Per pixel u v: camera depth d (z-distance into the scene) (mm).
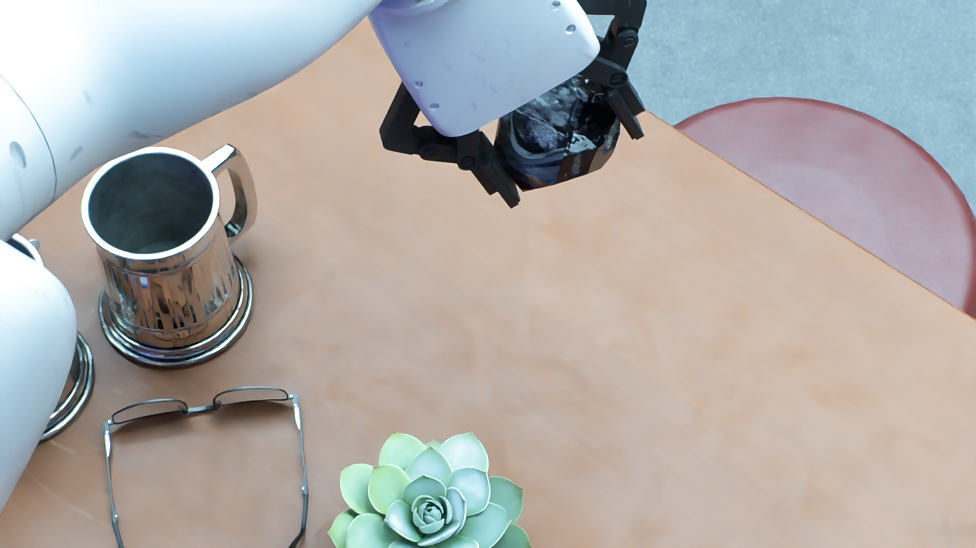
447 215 1321
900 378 1250
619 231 1315
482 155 1007
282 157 1349
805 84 2741
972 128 2698
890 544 1183
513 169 1018
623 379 1248
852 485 1206
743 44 2782
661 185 1337
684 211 1325
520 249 1306
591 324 1272
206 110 730
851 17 2813
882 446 1222
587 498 1199
